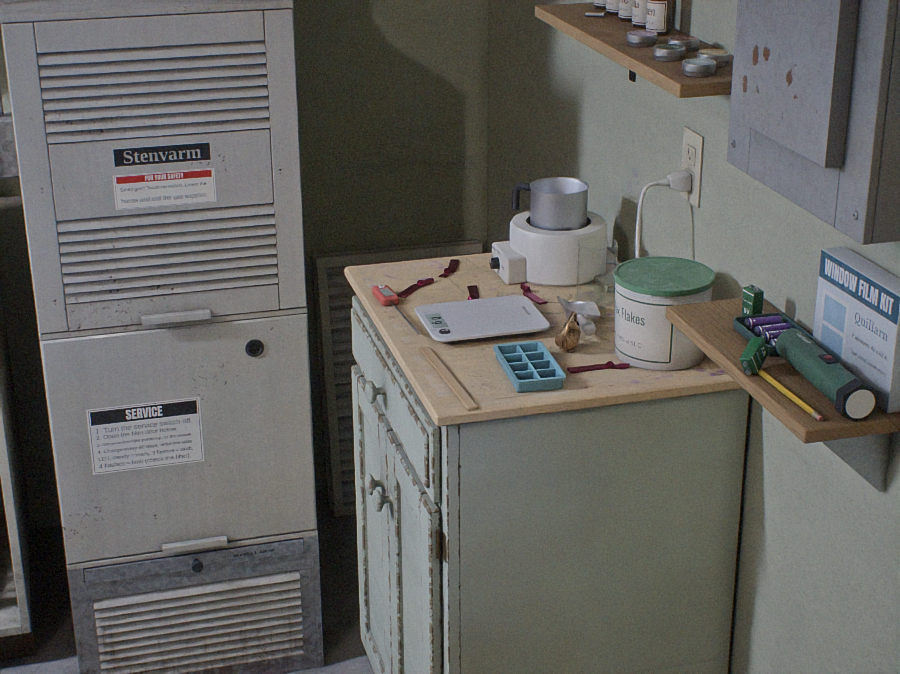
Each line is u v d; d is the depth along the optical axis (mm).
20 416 3401
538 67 3036
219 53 2485
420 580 2330
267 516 2835
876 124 1639
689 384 2170
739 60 1887
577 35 2359
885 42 1604
